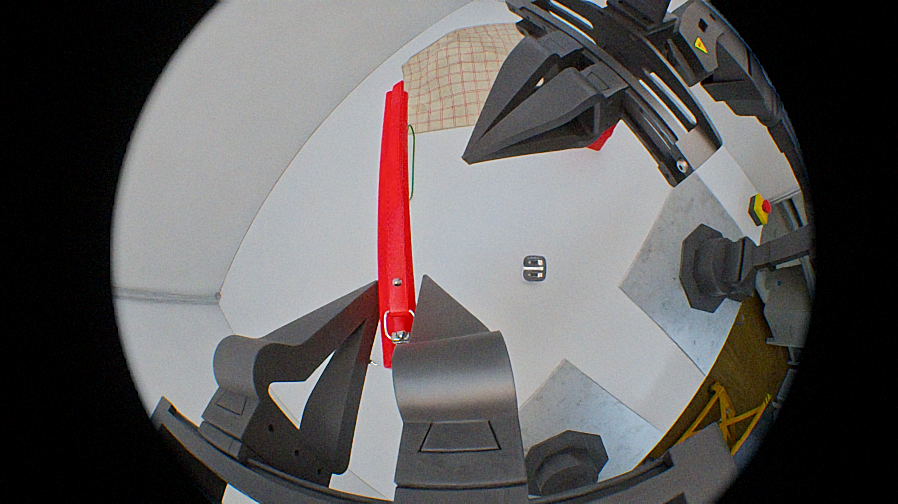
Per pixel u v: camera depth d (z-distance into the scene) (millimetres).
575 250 535
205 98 286
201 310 540
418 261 569
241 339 51
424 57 606
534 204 555
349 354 90
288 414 552
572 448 457
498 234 557
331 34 446
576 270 530
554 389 495
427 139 601
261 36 299
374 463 524
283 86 457
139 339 228
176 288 446
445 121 601
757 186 457
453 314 73
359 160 617
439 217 575
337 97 631
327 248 599
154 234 313
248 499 216
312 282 594
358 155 619
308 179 632
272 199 643
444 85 582
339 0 372
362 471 523
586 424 474
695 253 473
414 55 645
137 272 275
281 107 498
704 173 509
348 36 490
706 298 459
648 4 61
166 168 281
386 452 525
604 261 524
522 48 108
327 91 586
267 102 451
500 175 571
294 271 605
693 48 74
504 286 543
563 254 537
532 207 555
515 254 548
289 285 602
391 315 91
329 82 567
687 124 91
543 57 103
